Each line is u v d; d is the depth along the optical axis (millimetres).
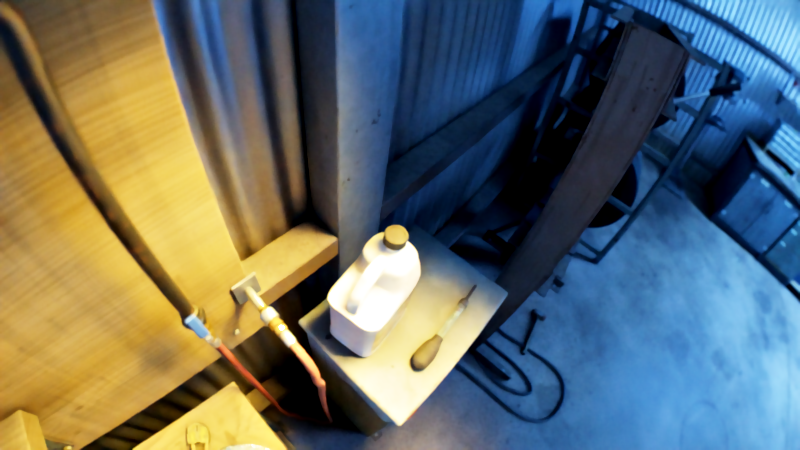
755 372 897
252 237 688
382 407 627
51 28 176
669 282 1644
